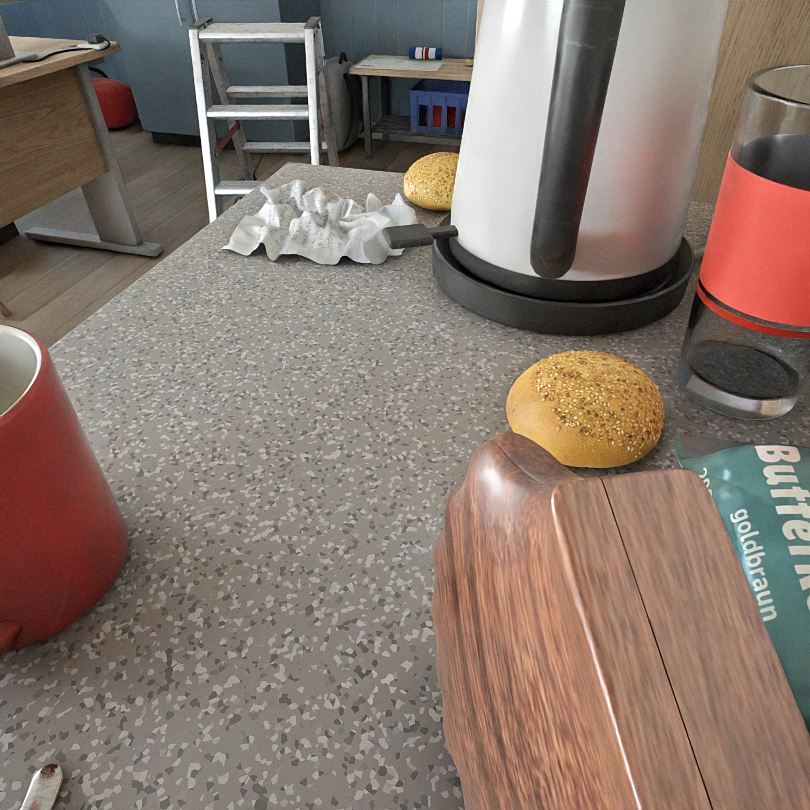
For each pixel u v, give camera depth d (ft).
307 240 1.517
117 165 7.295
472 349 1.191
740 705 0.352
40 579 0.671
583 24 0.761
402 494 0.906
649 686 0.342
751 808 0.329
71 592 0.714
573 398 0.904
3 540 0.615
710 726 0.342
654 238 1.159
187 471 0.946
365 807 0.597
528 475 0.481
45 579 0.676
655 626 0.358
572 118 0.828
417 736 0.646
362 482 0.925
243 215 1.696
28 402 0.593
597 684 0.343
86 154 6.907
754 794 0.333
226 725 0.657
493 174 1.149
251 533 0.853
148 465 0.956
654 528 0.387
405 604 0.766
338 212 1.629
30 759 0.633
